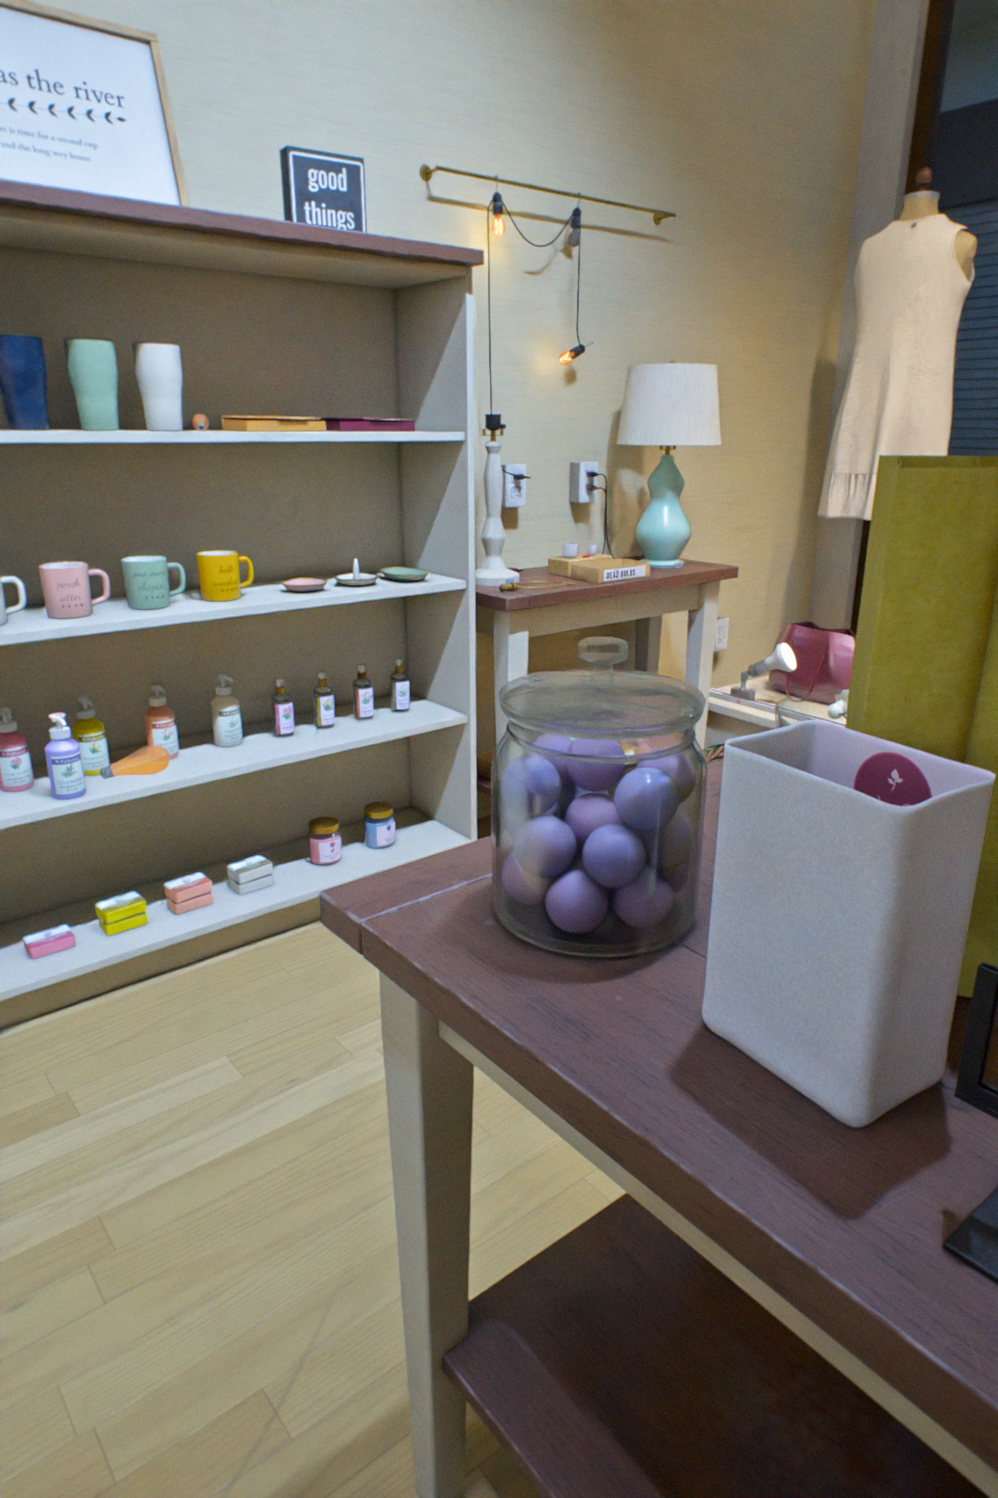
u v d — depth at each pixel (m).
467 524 2.278
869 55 3.202
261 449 2.209
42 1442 1.150
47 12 1.746
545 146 2.502
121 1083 1.765
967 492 0.606
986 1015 0.491
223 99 1.989
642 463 3.014
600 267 2.715
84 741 1.980
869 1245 0.495
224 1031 1.915
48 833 2.123
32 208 1.566
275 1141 1.624
